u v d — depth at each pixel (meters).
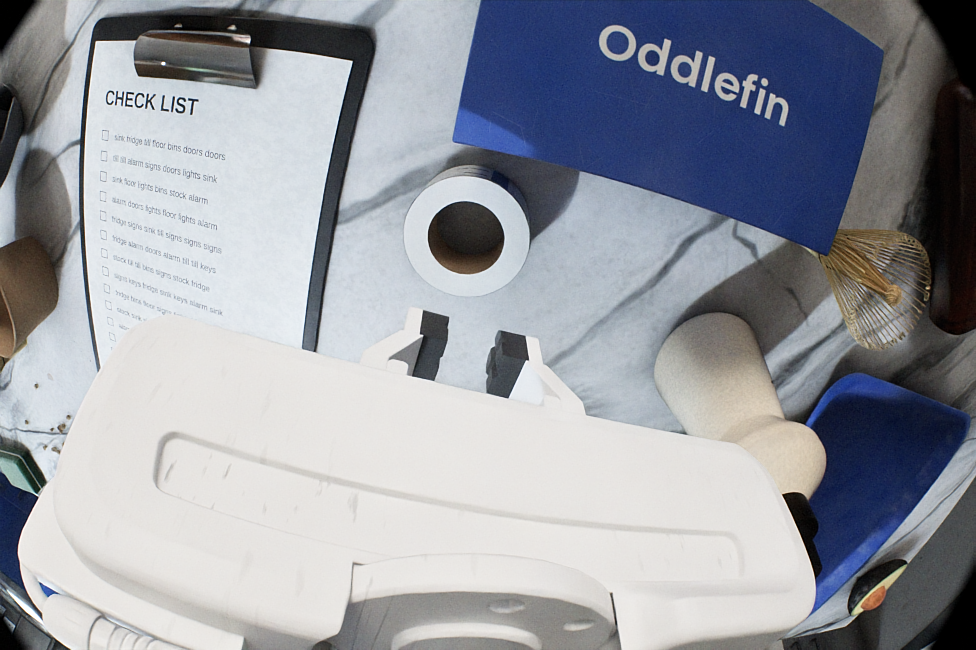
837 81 0.134
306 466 0.095
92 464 0.073
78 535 0.062
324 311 0.308
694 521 0.113
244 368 0.110
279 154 0.256
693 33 0.138
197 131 0.249
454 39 0.224
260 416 0.100
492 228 0.274
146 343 0.103
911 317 0.267
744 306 0.281
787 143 0.151
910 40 0.173
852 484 0.349
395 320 0.307
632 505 0.113
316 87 0.236
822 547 0.396
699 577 0.101
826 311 0.275
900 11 0.165
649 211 0.260
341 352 0.322
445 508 0.101
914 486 0.342
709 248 0.266
